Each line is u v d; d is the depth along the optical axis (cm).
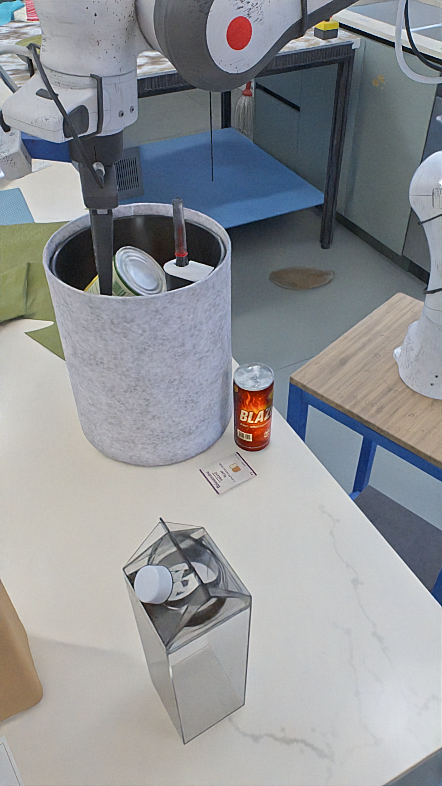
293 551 74.9
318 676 64.2
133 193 297.1
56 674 64.7
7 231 133.0
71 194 146.8
